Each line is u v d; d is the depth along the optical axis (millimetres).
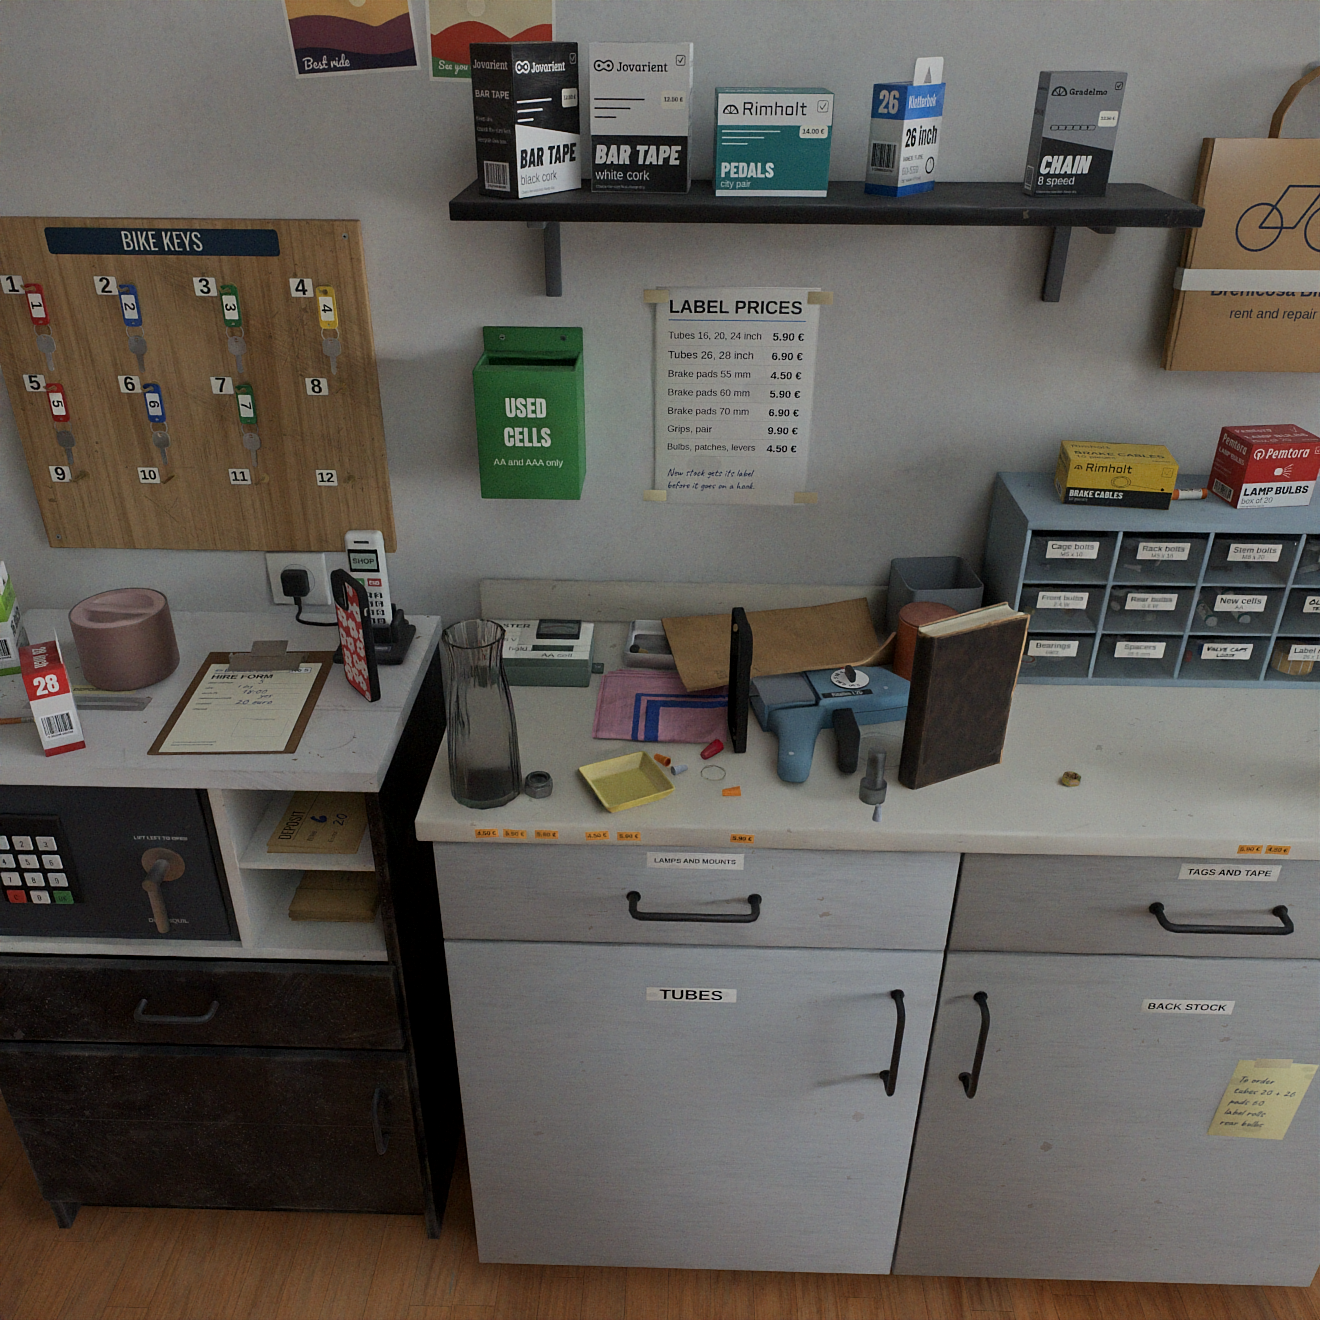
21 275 1488
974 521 1634
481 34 1354
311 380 1544
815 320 1502
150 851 1461
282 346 1523
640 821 1286
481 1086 1514
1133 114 1377
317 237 1455
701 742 1418
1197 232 1393
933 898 1339
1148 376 1528
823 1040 1456
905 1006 1423
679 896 1348
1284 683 1536
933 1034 1448
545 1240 1667
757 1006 1430
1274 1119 1502
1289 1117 1500
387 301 1508
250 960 1707
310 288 1485
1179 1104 1494
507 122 1238
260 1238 1821
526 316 1512
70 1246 1808
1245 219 1385
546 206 1256
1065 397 1544
